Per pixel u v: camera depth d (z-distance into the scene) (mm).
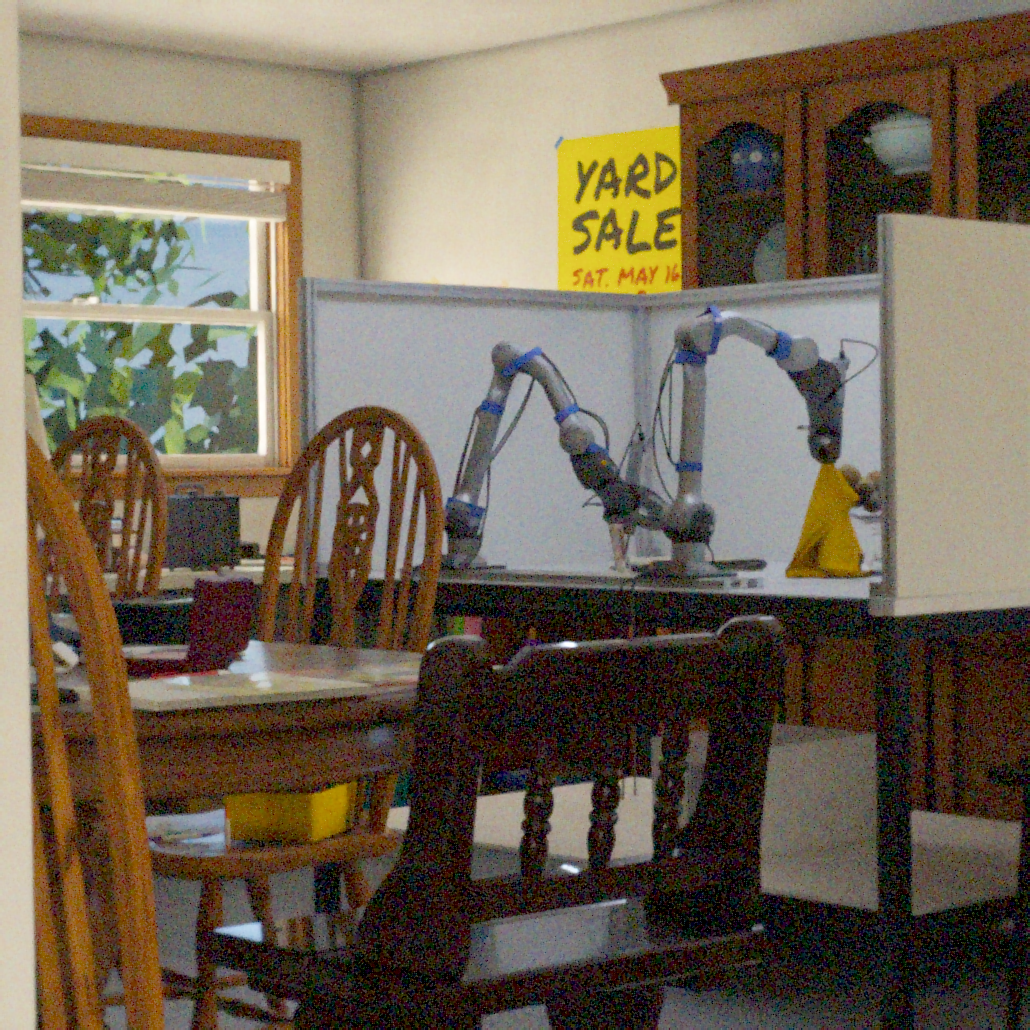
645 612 4685
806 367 4805
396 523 3974
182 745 2775
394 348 5700
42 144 7176
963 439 4391
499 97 7542
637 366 6210
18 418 1533
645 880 2775
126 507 4459
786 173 6266
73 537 1828
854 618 4310
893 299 4263
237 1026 4529
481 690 2551
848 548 5016
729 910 2864
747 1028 4462
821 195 6184
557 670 2631
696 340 4694
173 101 7542
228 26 7131
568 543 6072
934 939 5269
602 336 6144
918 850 4988
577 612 4884
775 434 5910
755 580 4657
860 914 5570
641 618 4752
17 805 1534
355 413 4098
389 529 4026
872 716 5968
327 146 7949
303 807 3748
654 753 5129
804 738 5083
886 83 6027
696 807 2902
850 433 5737
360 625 8056
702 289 6035
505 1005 2630
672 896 2937
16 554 1533
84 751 2746
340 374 5595
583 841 5163
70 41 7292
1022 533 4509
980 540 4426
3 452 1526
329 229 7957
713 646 2776
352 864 3878
